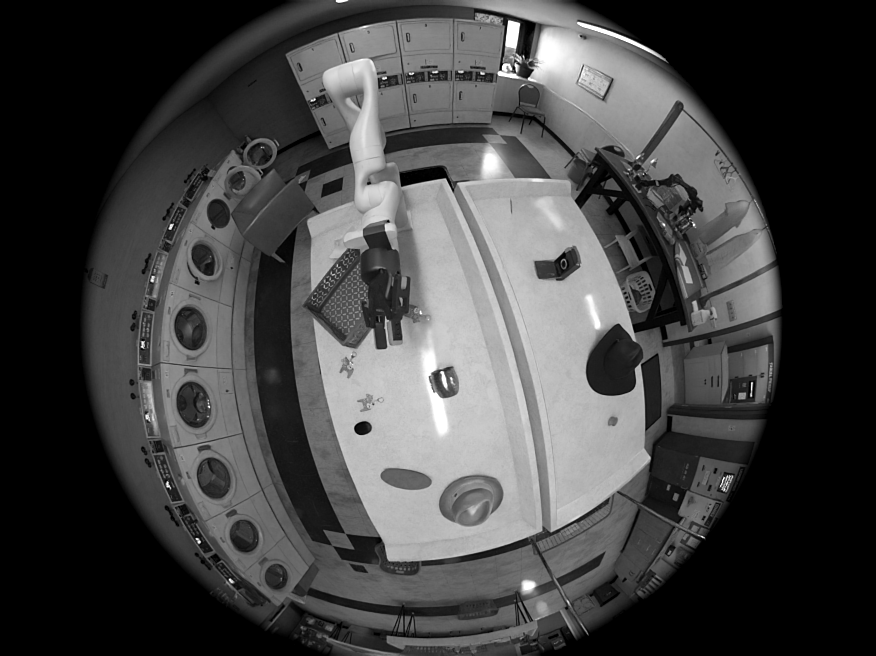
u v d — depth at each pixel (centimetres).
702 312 50.9
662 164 69.0
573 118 155.9
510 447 67.2
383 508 62.9
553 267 78.8
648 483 101.8
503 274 73.3
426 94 166.8
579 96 111.7
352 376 75.9
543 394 69.2
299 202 144.2
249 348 167.4
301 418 151.4
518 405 63.6
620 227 180.5
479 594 85.6
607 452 61.5
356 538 120.6
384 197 36.8
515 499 61.2
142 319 49.5
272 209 124.5
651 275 153.1
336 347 78.5
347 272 82.3
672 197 72.4
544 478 58.8
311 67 74.8
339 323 79.6
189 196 91.3
